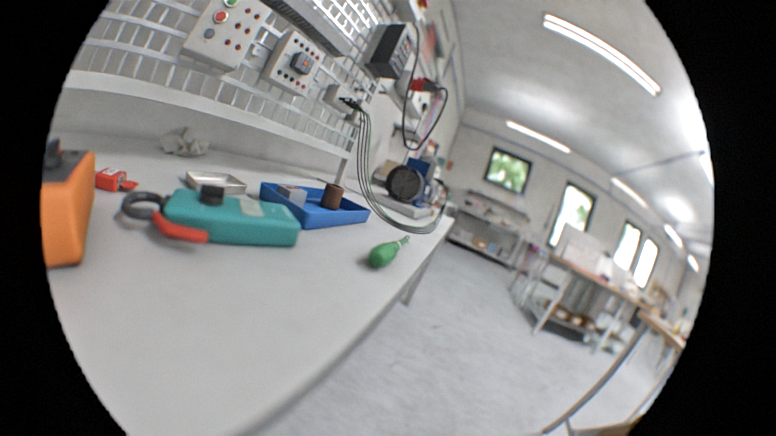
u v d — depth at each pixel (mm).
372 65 571
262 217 179
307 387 74
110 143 152
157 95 163
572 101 2087
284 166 839
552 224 3772
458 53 2636
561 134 3247
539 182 3933
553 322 1775
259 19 218
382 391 688
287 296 136
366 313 154
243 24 201
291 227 198
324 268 199
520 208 4029
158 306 59
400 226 515
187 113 433
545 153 3822
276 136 834
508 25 1558
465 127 4737
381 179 1763
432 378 827
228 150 650
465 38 2279
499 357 1068
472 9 1602
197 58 187
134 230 86
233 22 183
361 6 797
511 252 3844
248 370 65
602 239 2997
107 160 112
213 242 145
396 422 524
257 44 284
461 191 4829
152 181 169
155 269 78
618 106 1237
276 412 52
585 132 2506
